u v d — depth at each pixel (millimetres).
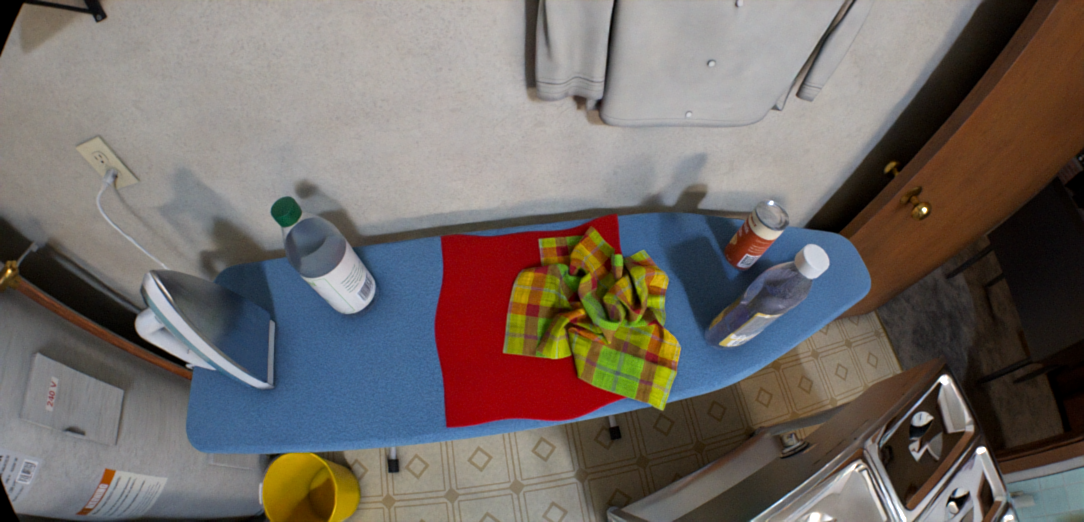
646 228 711
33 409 301
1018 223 1231
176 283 332
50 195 386
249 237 658
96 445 441
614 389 553
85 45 250
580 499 1194
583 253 653
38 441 307
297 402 507
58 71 250
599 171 707
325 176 581
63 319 448
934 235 922
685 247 695
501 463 1240
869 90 599
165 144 426
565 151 647
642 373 567
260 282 602
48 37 208
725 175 780
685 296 642
